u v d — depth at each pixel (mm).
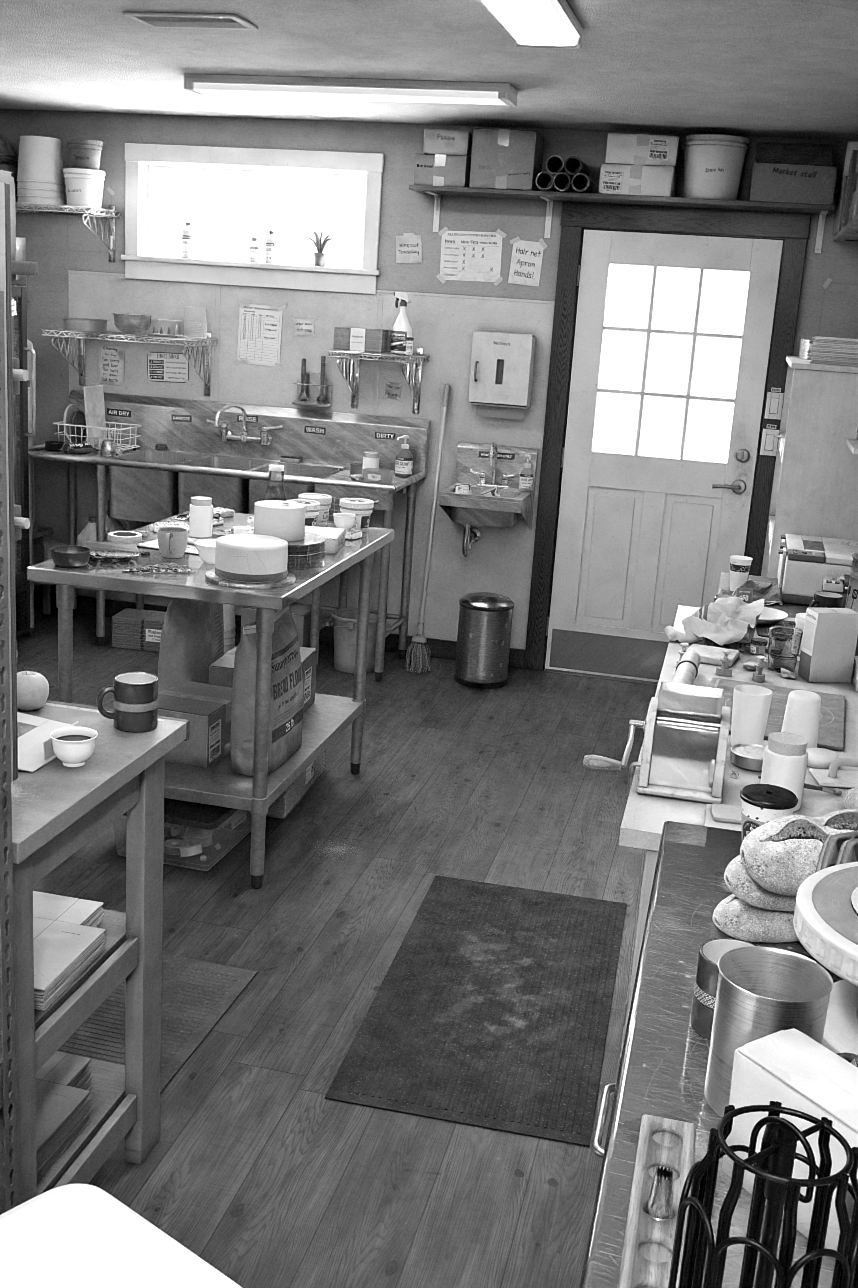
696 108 4992
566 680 6296
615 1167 1277
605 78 4457
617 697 6076
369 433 6321
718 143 5466
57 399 6710
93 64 4861
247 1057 3075
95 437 6379
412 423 6280
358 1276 2415
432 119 5808
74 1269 1474
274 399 6441
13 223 1901
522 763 5136
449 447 6294
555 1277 2444
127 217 6387
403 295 5995
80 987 2361
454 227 6057
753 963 1413
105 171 6379
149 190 6419
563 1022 3304
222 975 3423
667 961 1687
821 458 4988
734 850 2048
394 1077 3027
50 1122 2427
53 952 2390
